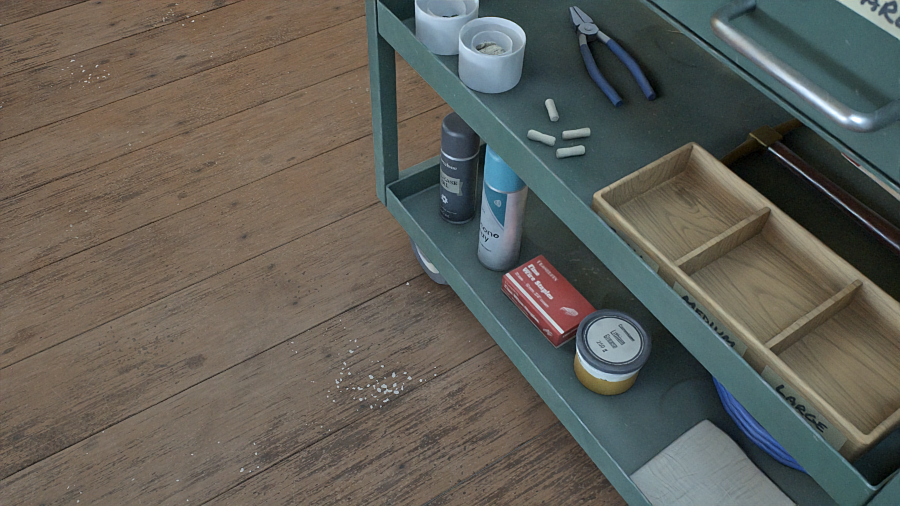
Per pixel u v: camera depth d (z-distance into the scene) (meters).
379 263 1.358
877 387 0.683
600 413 1.003
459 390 1.213
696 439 0.976
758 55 0.472
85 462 1.127
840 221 0.807
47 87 1.610
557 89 0.921
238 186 1.458
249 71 1.657
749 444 0.982
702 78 0.940
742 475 0.952
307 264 1.353
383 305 1.305
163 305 1.294
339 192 1.456
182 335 1.260
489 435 1.169
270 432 1.162
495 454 1.151
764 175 0.844
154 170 1.477
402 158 1.514
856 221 0.799
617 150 0.862
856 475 0.597
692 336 0.697
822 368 0.693
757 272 0.756
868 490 0.593
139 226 1.394
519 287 1.082
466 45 0.931
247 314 1.287
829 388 0.681
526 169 0.817
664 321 0.723
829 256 0.731
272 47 1.710
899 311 0.694
